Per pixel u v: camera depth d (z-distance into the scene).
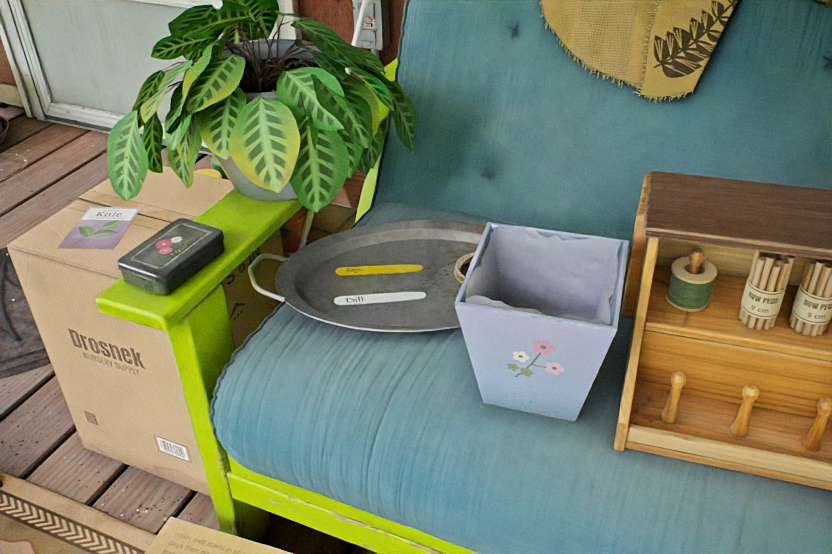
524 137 1.184
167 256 0.957
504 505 0.851
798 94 1.047
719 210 0.819
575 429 0.866
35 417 1.491
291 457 0.951
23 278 1.202
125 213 1.233
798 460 0.783
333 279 1.097
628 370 0.828
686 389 0.881
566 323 0.769
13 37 2.402
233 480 1.114
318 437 0.929
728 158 1.082
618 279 0.827
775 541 0.767
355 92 1.011
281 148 0.927
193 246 0.974
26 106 2.554
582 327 0.767
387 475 0.900
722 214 0.812
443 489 0.876
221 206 1.113
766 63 1.058
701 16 1.066
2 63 2.527
